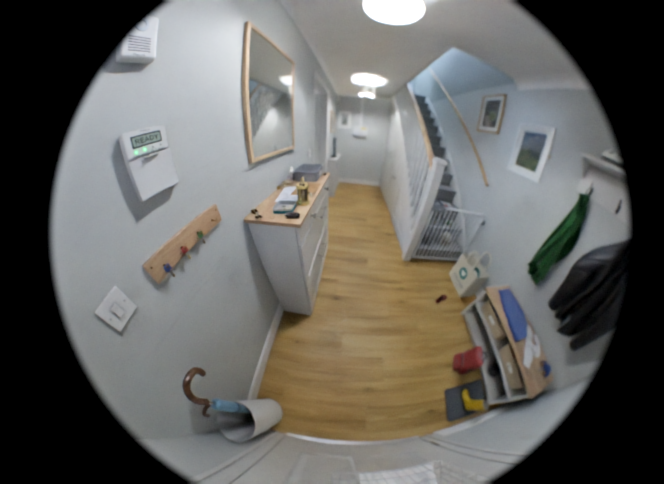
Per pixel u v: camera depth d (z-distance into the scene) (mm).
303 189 757
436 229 1886
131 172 148
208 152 399
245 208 694
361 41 841
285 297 1104
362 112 3078
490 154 1243
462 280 1409
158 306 242
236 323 624
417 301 1396
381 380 826
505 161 1038
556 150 437
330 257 1869
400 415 596
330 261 1815
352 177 4143
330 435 500
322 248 1548
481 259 1427
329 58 1237
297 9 395
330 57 1210
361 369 901
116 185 125
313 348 1022
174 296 306
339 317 1262
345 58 1228
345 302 1389
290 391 731
